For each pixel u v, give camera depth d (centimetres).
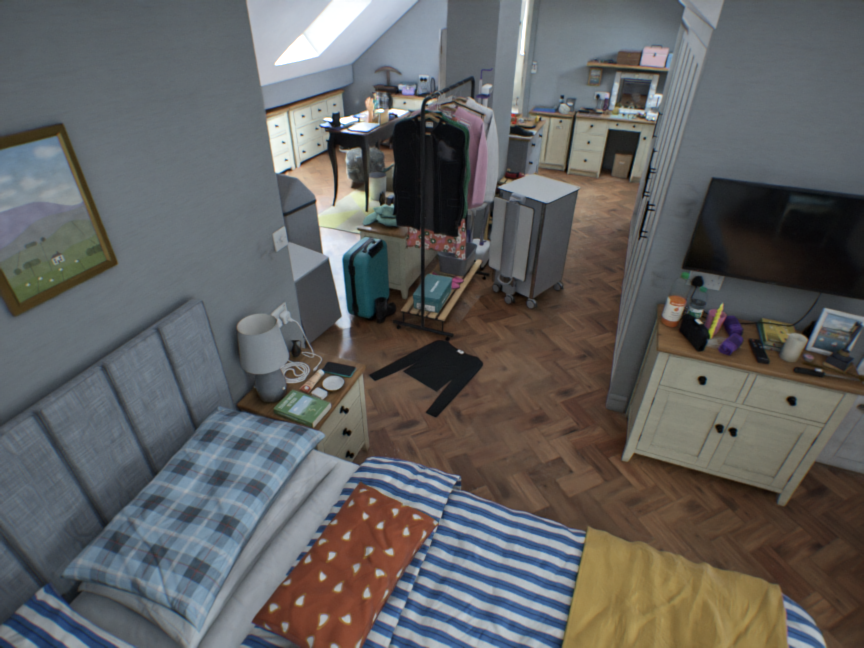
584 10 597.3
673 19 571.6
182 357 169.9
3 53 110.8
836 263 202.1
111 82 134.9
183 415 176.2
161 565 128.4
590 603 141.0
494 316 376.4
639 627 135.9
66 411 134.6
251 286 208.4
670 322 230.9
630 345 270.0
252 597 144.6
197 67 159.9
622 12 585.1
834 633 195.4
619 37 599.0
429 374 318.9
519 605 141.6
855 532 231.9
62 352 138.0
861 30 172.6
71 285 134.8
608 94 621.3
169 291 168.5
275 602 127.6
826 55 179.3
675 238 231.9
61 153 125.9
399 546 139.9
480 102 370.2
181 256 170.2
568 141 650.3
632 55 584.6
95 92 131.5
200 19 157.2
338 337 350.9
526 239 349.1
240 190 190.2
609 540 157.4
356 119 524.8
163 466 172.5
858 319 207.1
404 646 132.6
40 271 127.2
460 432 279.0
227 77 172.4
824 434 215.5
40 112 120.3
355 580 130.9
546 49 633.2
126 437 155.6
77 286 138.1
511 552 154.5
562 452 268.4
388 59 710.5
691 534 229.6
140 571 127.9
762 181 207.2
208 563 130.0
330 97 698.6
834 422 211.0
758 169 205.4
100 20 128.8
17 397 129.3
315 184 610.4
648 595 142.4
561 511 238.4
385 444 270.8
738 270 217.2
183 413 176.0
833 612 202.0
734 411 225.8
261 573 150.5
